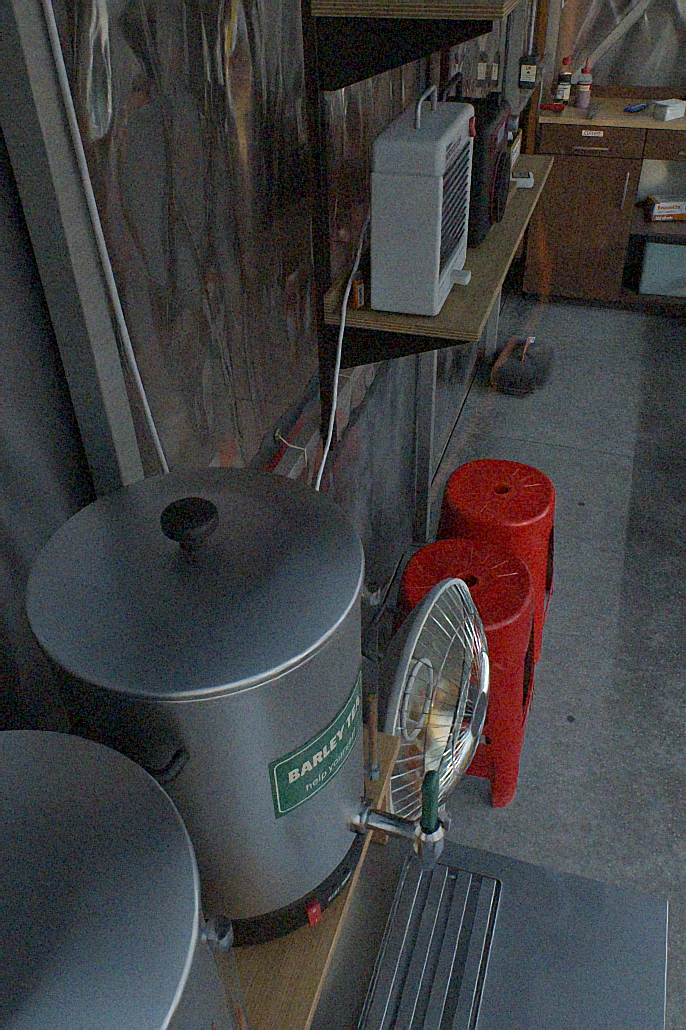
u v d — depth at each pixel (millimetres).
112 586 602
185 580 602
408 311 1302
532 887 1001
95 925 416
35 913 417
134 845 455
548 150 3720
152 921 425
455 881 1006
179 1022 420
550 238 3944
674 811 2014
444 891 997
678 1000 1690
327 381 1421
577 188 3777
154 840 461
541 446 3219
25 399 777
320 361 1402
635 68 5117
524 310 4133
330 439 1346
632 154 3628
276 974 749
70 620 591
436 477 3082
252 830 659
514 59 2987
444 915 975
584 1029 881
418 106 1181
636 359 3725
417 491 2679
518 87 3037
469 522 2178
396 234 1234
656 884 1877
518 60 2985
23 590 836
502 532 2159
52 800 471
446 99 1529
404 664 1180
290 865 711
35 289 761
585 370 3661
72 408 846
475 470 2328
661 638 2444
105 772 496
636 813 2013
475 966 913
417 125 1195
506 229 1585
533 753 2151
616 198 3752
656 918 969
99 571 615
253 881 704
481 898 971
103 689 557
